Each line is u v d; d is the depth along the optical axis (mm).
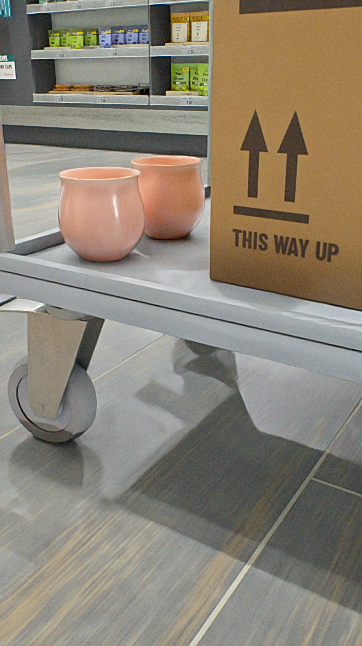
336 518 523
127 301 457
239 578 462
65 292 490
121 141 3033
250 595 446
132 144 3003
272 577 462
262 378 764
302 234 437
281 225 445
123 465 596
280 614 431
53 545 495
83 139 3158
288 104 413
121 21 2962
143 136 2953
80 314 545
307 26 390
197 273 515
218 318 418
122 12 2943
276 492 556
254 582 458
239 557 482
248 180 448
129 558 481
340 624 423
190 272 518
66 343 563
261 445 627
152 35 2730
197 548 491
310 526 514
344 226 418
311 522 519
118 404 706
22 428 659
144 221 548
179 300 430
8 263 516
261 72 417
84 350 606
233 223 467
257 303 447
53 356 576
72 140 3200
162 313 442
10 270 518
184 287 481
